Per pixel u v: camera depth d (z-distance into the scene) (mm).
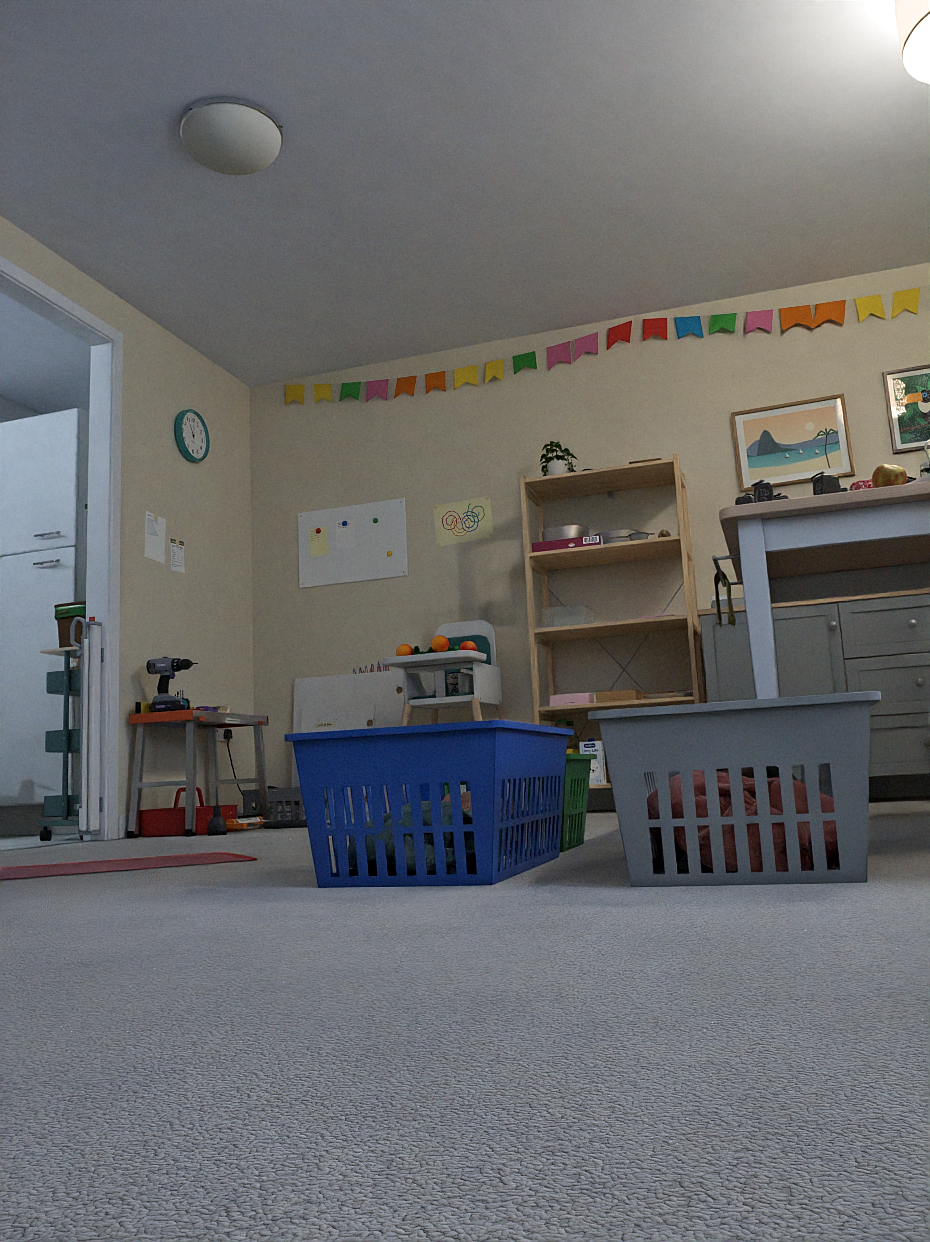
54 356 4819
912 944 922
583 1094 546
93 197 3545
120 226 3739
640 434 4617
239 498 5106
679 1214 391
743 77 3090
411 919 1271
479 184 3597
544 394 4793
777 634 3866
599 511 4625
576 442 4708
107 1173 462
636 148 3429
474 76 3031
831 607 3813
